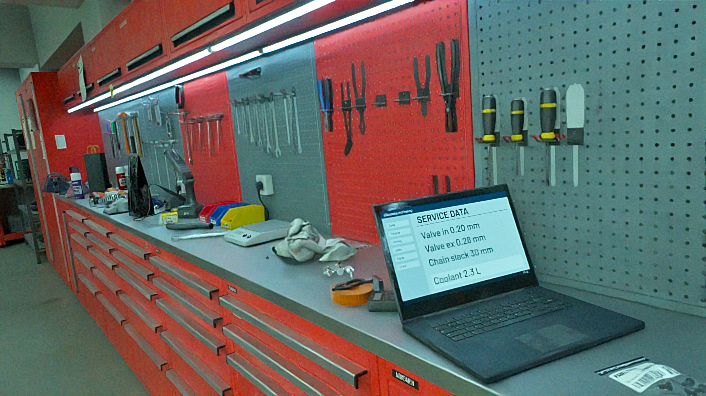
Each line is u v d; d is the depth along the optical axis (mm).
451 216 1062
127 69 2678
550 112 1048
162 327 2238
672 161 908
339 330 1037
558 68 1047
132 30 2486
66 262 4666
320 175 1840
